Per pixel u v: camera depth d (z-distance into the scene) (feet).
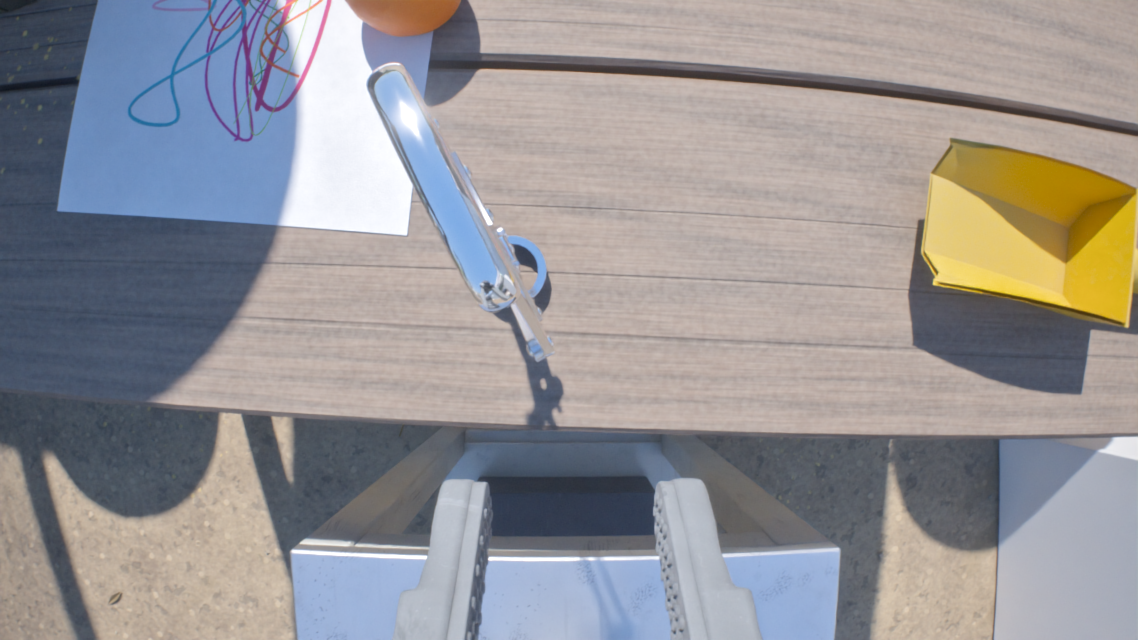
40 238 0.999
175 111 1.003
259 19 1.007
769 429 1.013
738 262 1.016
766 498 1.808
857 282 1.018
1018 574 3.418
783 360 1.015
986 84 1.027
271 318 1.004
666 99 1.017
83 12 1.005
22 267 0.998
